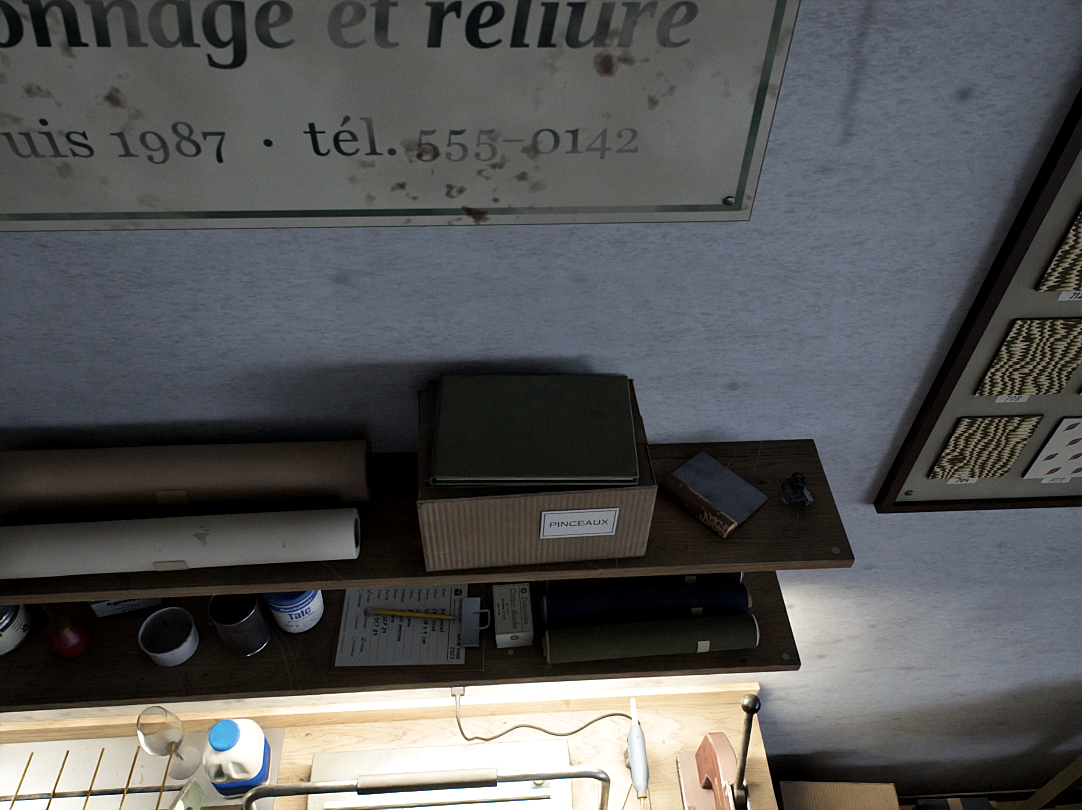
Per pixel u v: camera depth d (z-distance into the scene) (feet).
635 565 3.975
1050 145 3.316
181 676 4.668
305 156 3.088
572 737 6.500
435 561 3.871
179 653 4.643
